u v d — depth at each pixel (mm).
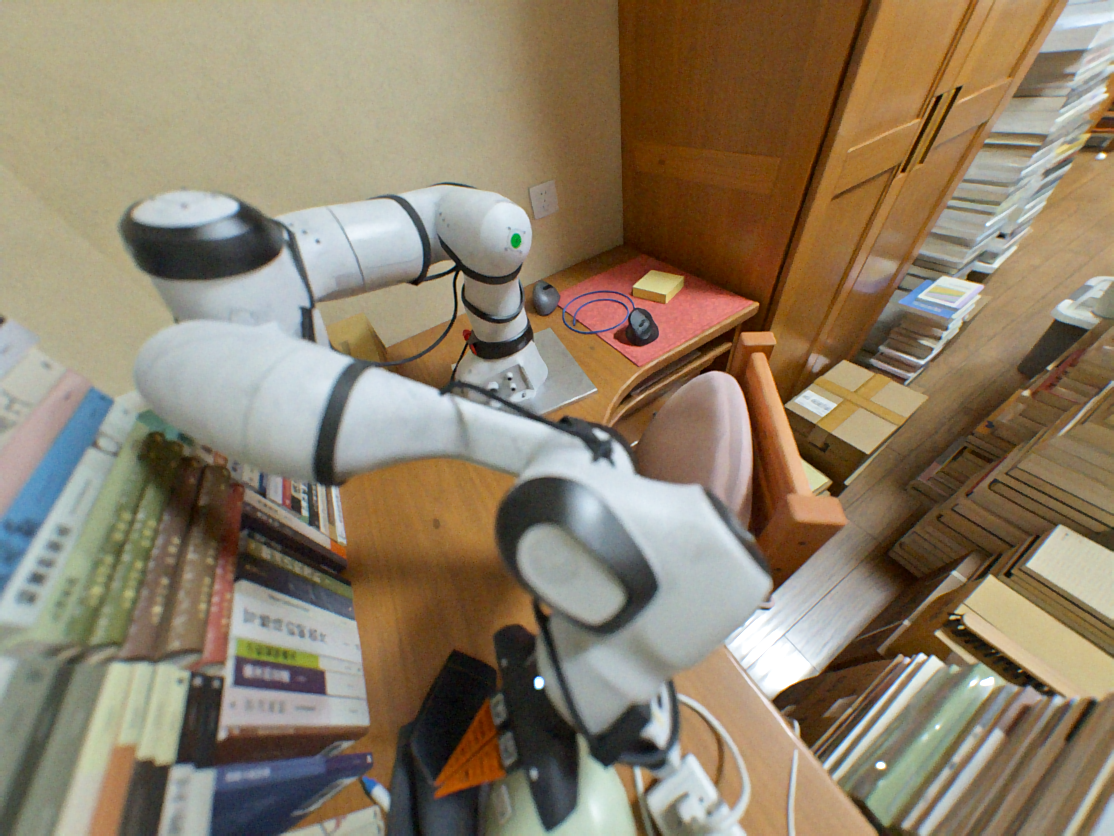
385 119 738
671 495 228
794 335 1026
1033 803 287
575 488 212
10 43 493
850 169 686
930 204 987
